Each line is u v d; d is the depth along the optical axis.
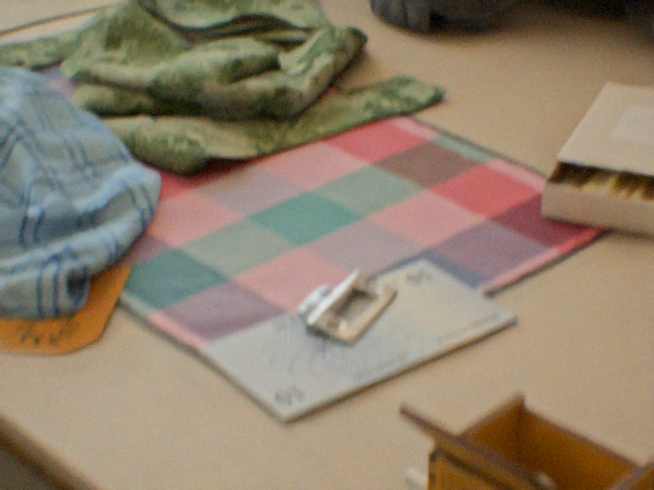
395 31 1.046
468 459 0.548
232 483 0.623
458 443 0.528
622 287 0.749
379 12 1.052
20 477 1.074
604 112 0.875
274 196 0.837
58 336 0.718
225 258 0.779
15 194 0.817
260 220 0.814
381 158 0.875
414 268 0.763
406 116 0.924
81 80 0.929
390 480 0.622
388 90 0.953
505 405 0.599
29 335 0.719
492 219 0.810
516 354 0.700
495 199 0.829
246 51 0.943
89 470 0.632
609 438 0.644
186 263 0.776
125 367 0.697
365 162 0.871
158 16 1.000
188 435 0.652
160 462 0.636
